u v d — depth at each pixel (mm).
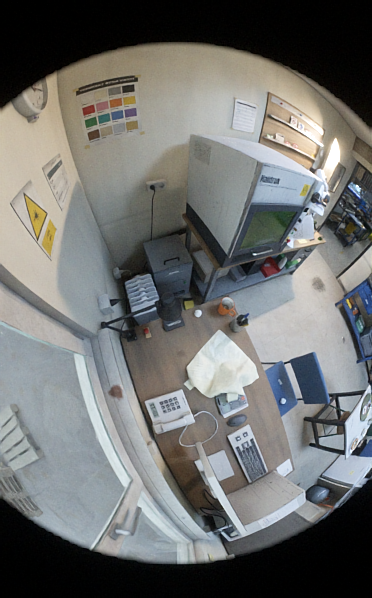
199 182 846
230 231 782
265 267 1836
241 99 399
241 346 867
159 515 220
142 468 365
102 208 1042
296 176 460
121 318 641
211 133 709
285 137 680
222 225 830
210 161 641
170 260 1315
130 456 386
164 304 644
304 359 838
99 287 811
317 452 900
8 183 140
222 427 679
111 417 449
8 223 172
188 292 1802
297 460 925
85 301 557
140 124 556
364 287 1176
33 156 202
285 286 1919
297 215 705
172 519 222
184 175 1021
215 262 1070
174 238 1425
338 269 2144
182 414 676
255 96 341
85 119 385
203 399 750
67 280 442
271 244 922
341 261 2257
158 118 544
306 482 655
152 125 585
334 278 2037
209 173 707
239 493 420
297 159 907
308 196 582
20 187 189
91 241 860
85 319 509
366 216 2073
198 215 1058
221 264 1014
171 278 1428
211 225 946
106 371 520
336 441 883
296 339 1613
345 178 905
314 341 1590
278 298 1840
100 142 581
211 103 461
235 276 1765
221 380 745
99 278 859
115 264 1658
